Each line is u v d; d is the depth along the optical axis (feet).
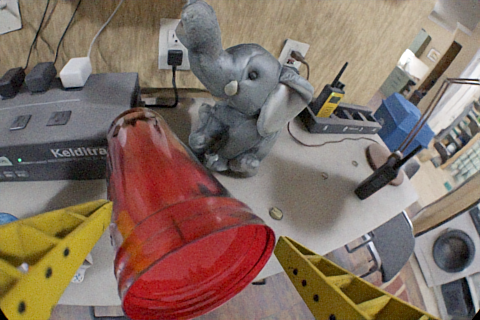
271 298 3.097
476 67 3.457
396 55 1.625
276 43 1.317
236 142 1.007
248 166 1.037
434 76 9.777
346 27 1.283
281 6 1.076
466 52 3.531
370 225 1.194
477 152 6.700
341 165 1.519
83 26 0.803
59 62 0.897
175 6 0.927
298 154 1.450
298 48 1.374
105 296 0.575
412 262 4.248
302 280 0.200
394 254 2.639
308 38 1.327
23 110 0.610
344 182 1.399
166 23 0.985
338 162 1.532
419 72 11.827
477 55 3.138
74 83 0.763
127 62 1.117
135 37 1.001
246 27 1.163
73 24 0.762
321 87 1.820
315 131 1.648
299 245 0.262
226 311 2.774
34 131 0.576
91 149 0.705
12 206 0.598
